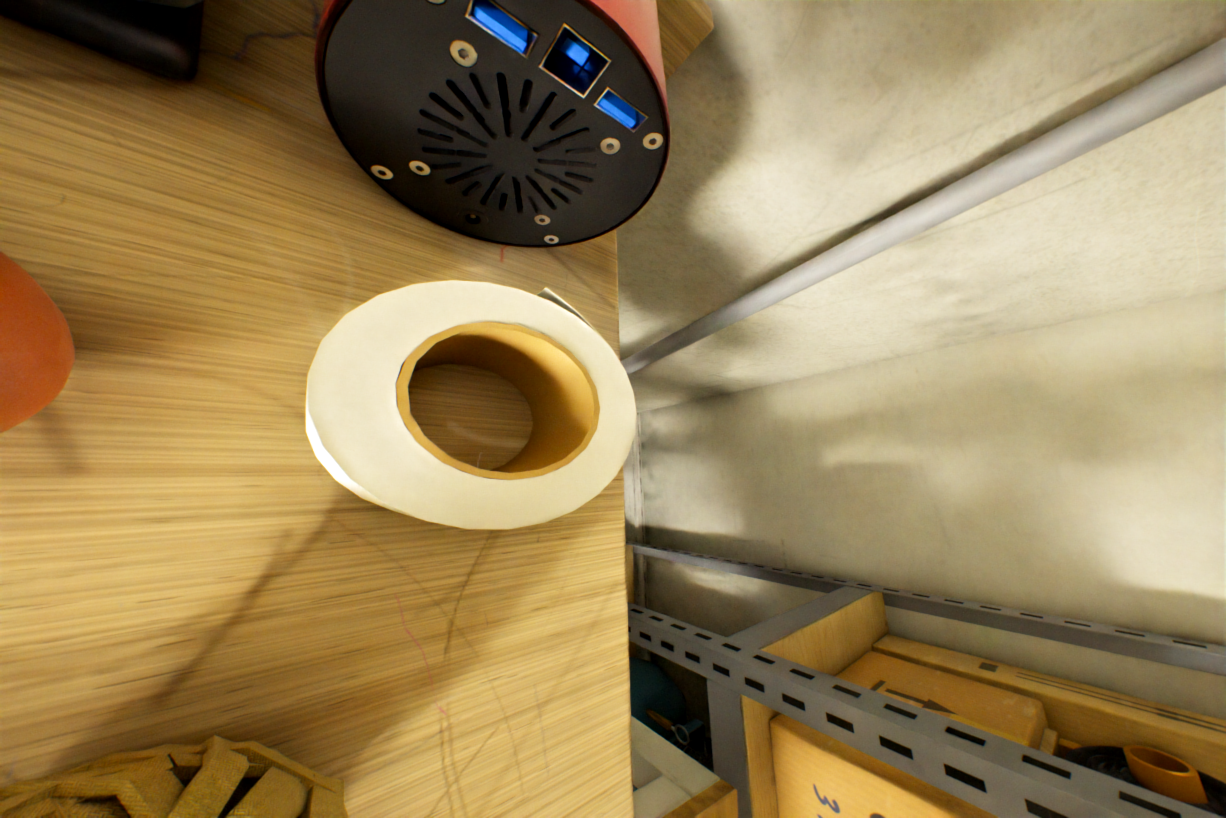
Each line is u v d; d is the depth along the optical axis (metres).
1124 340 0.499
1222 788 0.319
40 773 0.069
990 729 0.376
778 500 0.824
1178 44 0.189
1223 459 0.432
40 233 0.083
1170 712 0.389
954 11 0.174
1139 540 0.467
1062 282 0.427
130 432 0.085
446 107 0.097
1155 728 0.373
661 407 1.146
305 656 0.093
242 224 0.105
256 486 0.095
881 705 0.303
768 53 0.191
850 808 0.326
